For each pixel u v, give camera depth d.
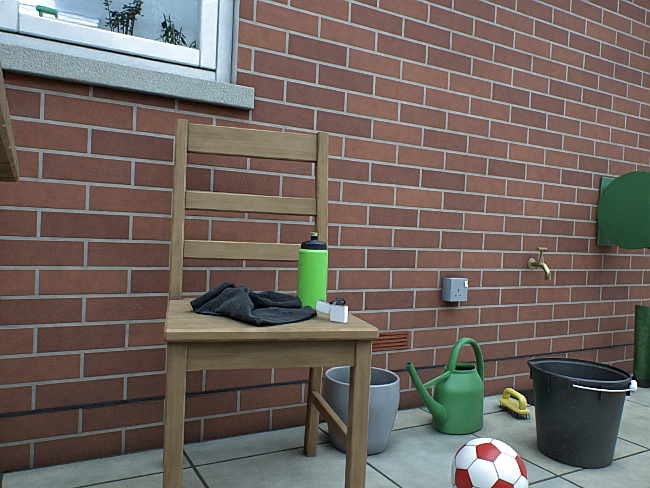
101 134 1.412
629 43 2.520
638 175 2.265
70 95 1.371
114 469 1.384
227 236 1.595
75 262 1.396
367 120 1.820
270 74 1.638
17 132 1.318
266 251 1.443
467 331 2.094
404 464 1.493
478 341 2.126
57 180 1.366
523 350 2.258
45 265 1.362
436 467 1.483
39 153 1.343
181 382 1.009
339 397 1.523
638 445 1.716
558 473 1.480
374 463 1.491
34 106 1.333
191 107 1.525
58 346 1.385
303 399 1.748
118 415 1.466
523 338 2.255
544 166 2.269
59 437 1.396
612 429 1.516
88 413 1.428
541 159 2.258
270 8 1.628
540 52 2.224
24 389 1.352
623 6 2.484
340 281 1.797
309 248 1.295
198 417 1.578
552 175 2.297
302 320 1.141
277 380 1.699
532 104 2.215
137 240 1.469
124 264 1.455
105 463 1.416
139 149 1.461
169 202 1.507
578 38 2.338
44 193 1.353
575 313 2.417
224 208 1.426
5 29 1.330
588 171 2.415
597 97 2.422
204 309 1.172
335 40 1.744
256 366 1.051
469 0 2.019
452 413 1.726
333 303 1.150
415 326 1.965
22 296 1.340
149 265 1.488
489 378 2.167
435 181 1.979
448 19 1.973
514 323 2.224
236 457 1.488
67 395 1.401
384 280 1.886
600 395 1.480
